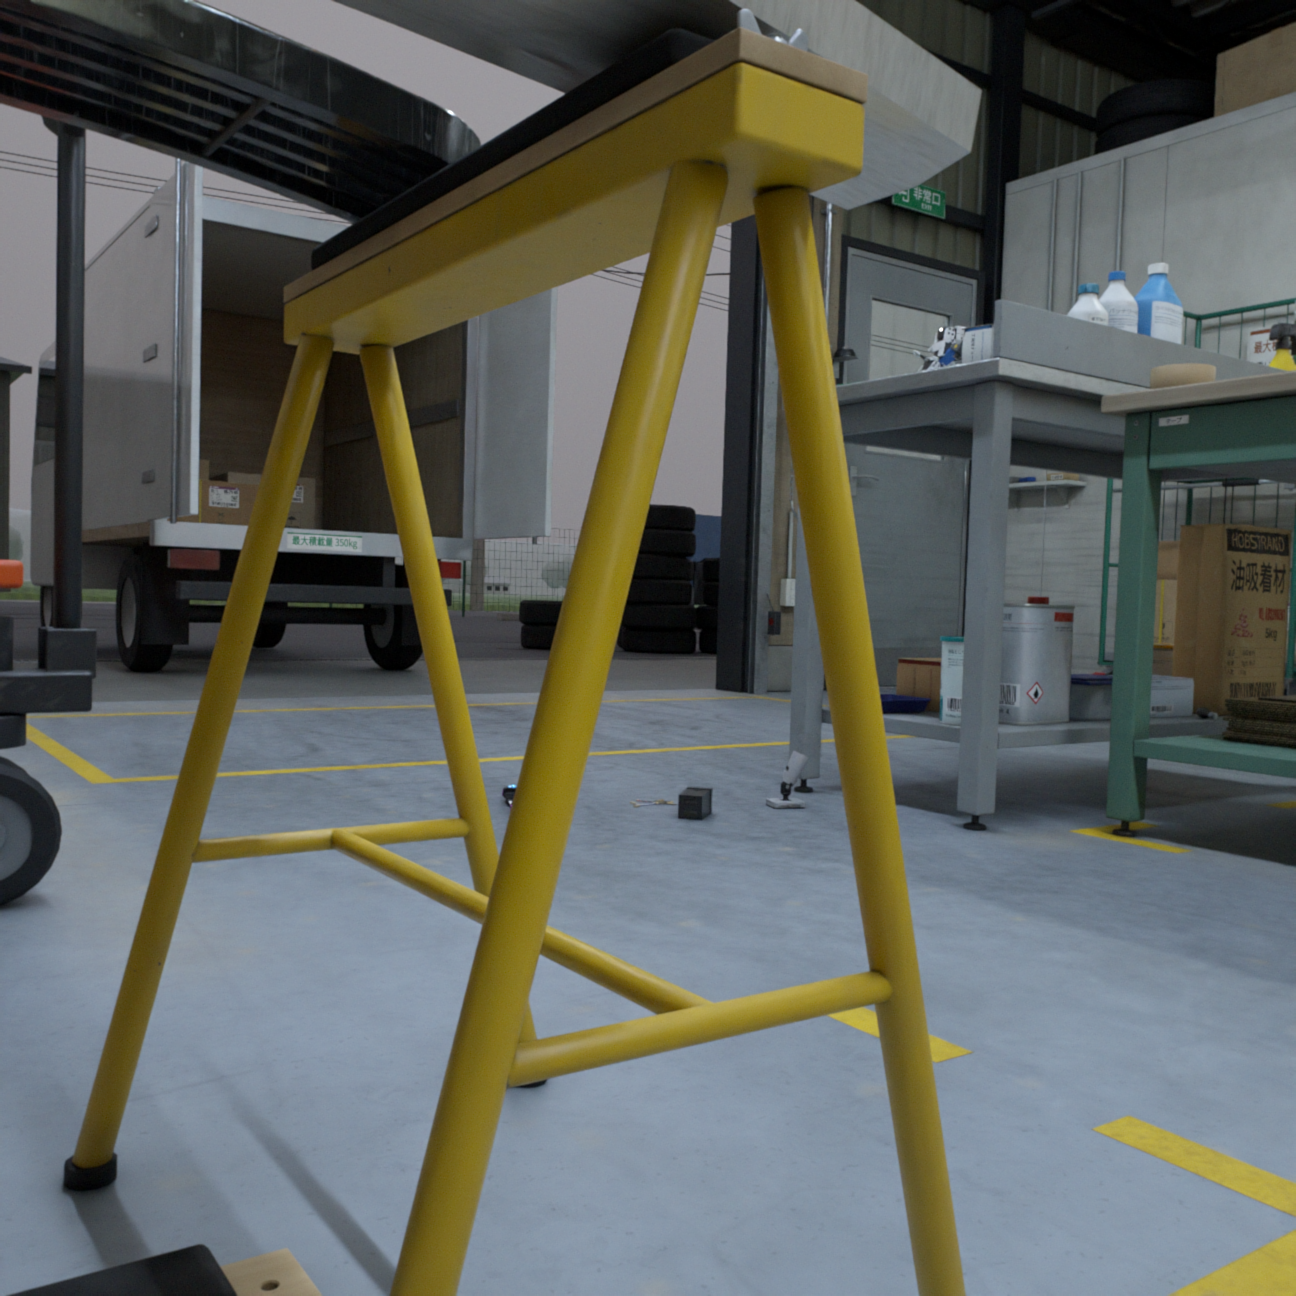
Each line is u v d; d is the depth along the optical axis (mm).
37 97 731
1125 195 5684
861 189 680
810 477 560
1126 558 2226
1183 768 3260
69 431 1585
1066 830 2288
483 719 3950
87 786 2435
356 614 6156
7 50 675
